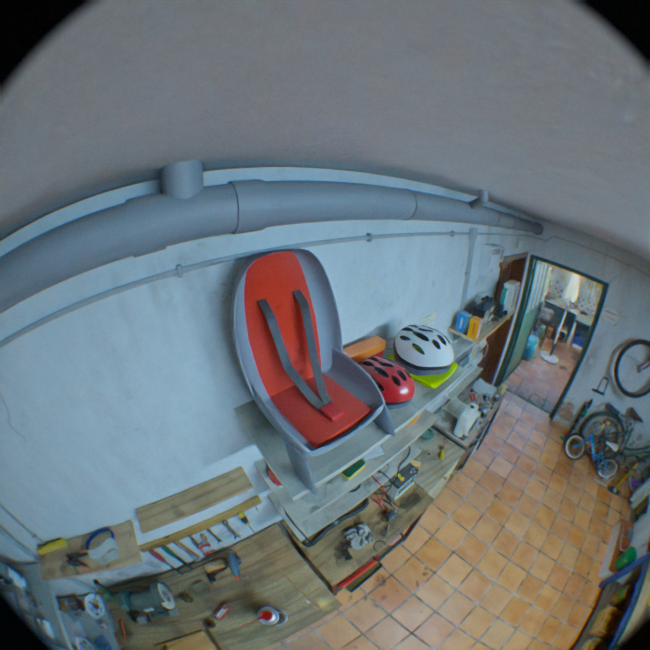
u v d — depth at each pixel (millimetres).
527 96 101
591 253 1770
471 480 2220
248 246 631
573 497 1671
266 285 617
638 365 1376
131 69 58
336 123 266
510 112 142
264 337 647
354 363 728
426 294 1251
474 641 779
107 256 334
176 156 307
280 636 631
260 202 468
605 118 62
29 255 209
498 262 1606
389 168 653
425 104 179
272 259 601
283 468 606
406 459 1267
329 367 801
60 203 261
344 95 176
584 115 79
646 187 109
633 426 1447
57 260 257
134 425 584
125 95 84
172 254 515
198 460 774
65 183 187
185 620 595
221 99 153
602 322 1860
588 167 182
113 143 158
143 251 384
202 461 786
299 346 718
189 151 300
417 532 1819
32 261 216
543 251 2269
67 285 361
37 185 128
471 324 1415
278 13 52
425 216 829
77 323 405
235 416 812
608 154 113
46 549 297
